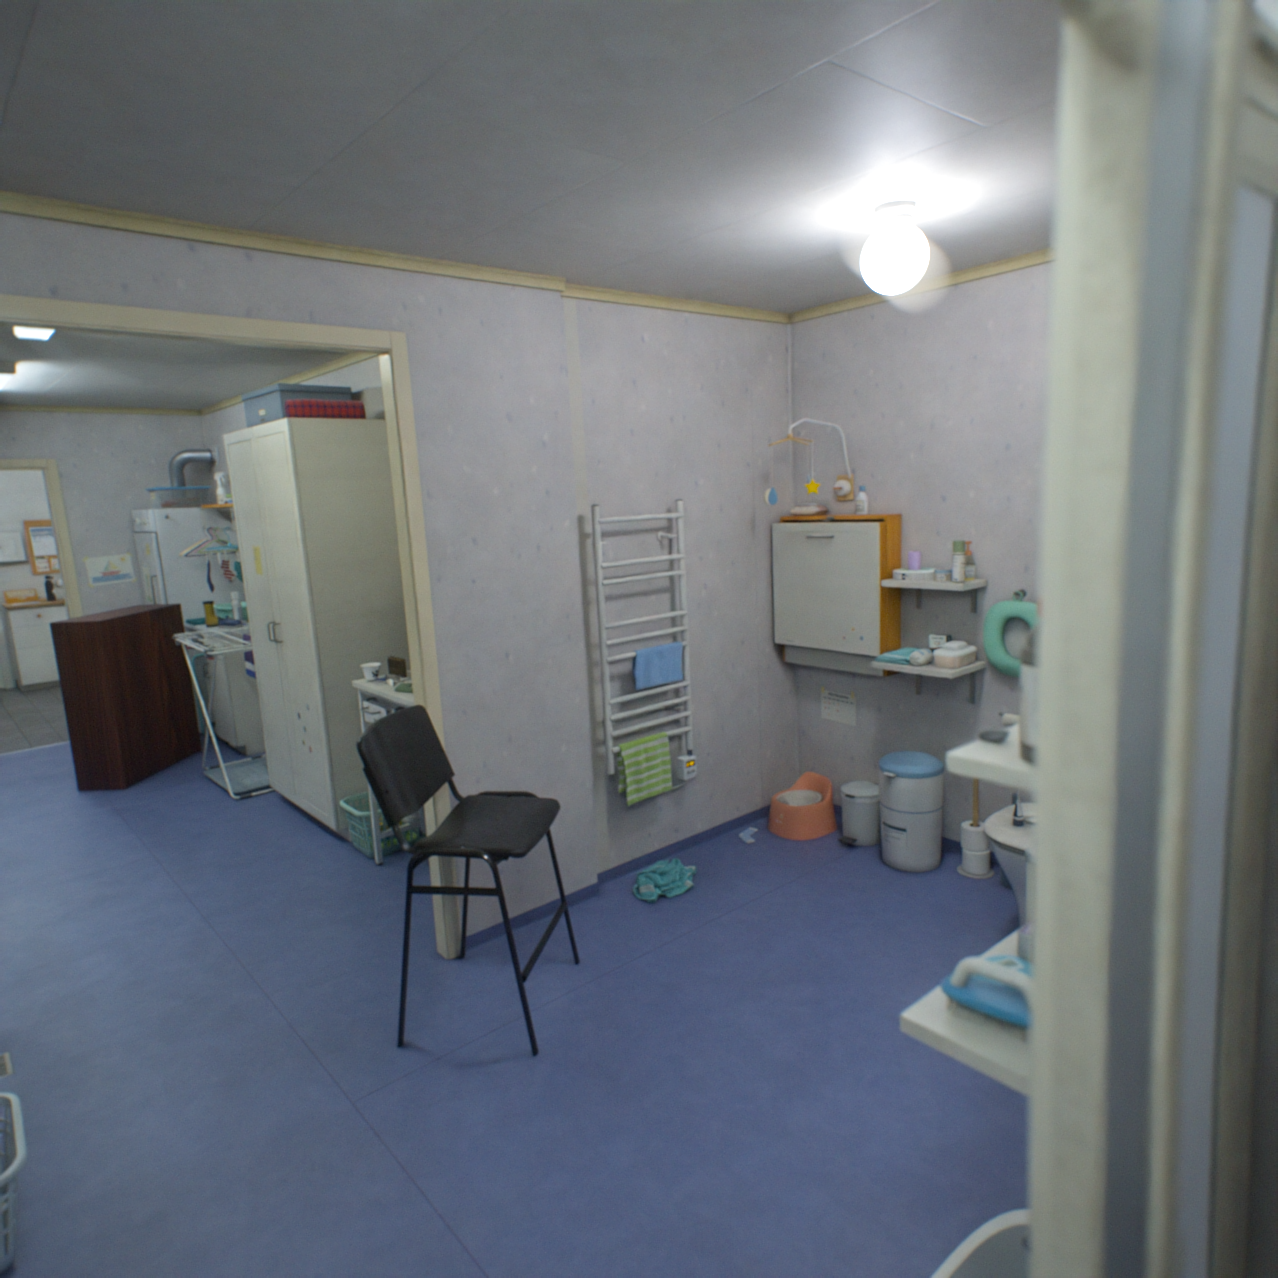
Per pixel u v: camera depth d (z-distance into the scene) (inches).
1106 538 18.79
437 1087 101.24
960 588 139.00
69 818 198.57
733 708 167.28
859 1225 80.20
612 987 119.14
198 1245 82.33
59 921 148.62
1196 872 28.47
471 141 78.88
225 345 171.00
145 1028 116.49
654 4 58.56
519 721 132.69
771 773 176.52
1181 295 16.78
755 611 168.58
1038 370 132.76
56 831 190.90
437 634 122.34
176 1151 94.18
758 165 88.28
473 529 124.36
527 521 130.06
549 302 128.84
